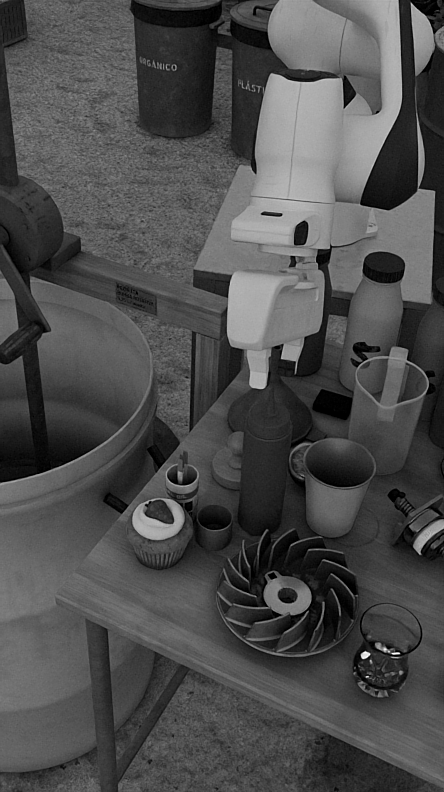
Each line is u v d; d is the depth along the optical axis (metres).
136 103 3.977
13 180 1.199
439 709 0.890
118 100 3.992
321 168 0.883
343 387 1.279
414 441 1.198
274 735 1.671
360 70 1.357
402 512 1.054
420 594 0.999
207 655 0.924
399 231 1.588
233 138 3.608
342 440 1.045
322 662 0.924
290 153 0.871
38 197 1.211
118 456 1.229
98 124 3.779
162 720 1.679
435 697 0.900
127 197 3.287
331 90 0.871
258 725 1.685
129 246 3.017
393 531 1.070
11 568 1.230
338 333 2.689
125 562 1.012
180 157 3.573
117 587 0.984
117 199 3.271
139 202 3.262
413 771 0.849
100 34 4.665
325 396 1.240
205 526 1.058
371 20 0.962
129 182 3.381
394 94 0.951
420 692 0.903
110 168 3.464
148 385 1.293
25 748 1.529
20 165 3.442
